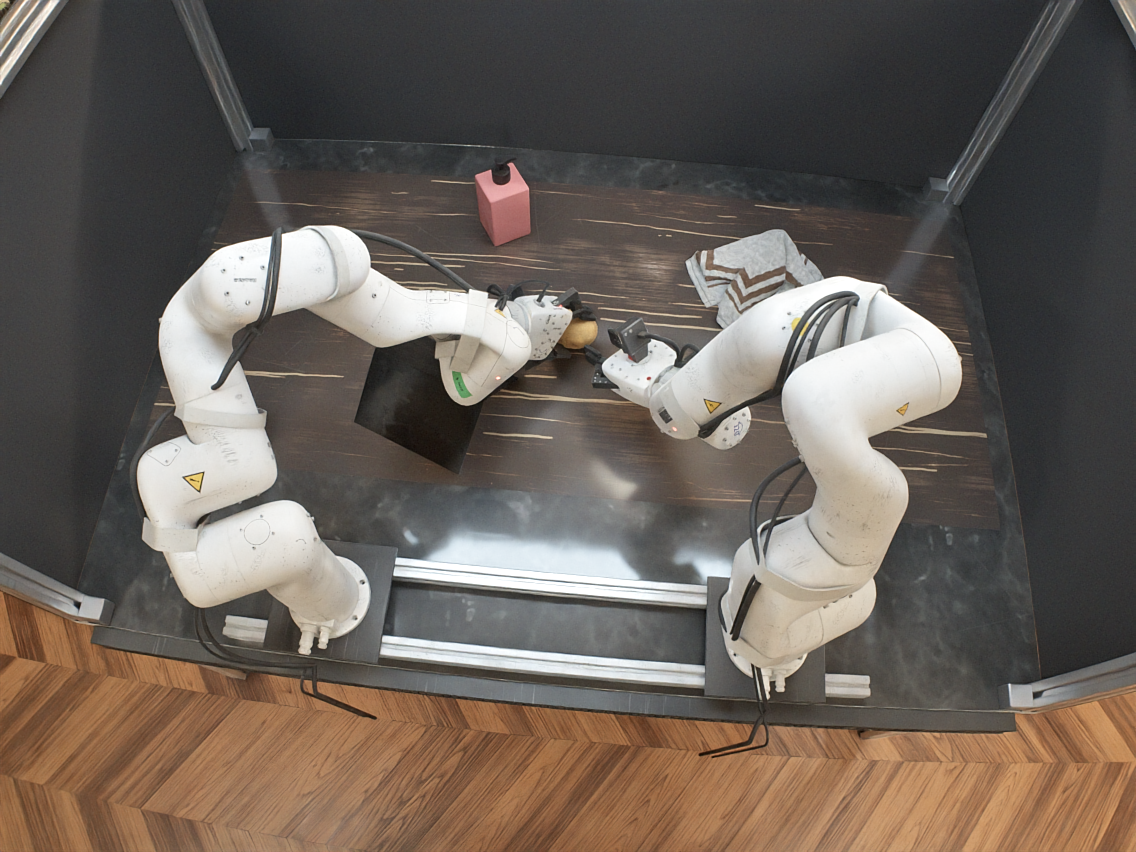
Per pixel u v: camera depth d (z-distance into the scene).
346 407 1.309
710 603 1.130
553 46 1.340
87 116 1.067
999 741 1.719
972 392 1.332
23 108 0.922
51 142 0.994
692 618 1.157
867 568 0.736
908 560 1.196
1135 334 0.957
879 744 1.724
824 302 0.710
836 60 1.299
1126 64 0.968
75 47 1.006
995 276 1.370
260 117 1.541
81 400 1.145
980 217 1.438
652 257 1.454
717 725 1.747
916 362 0.642
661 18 1.265
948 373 0.646
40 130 0.966
